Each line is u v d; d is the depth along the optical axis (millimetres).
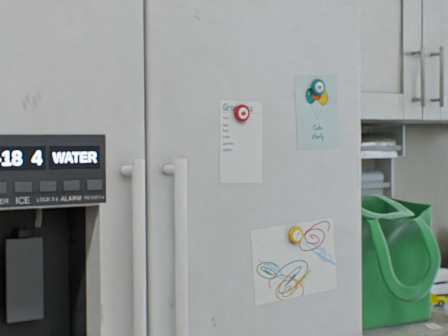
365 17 2574
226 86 1838
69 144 1654
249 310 1875
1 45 1588
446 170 3212
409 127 3114
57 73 1643
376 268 2379
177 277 1721
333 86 1985
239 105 1847
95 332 1716
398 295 2264
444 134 3204
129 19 1719
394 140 2915
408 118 2657
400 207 2448
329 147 1982
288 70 1920
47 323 1784
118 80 1709
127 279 1724
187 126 1790
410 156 3118
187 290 1727
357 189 2027
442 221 3204
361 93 2560
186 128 1789
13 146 1598
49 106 1636
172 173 1738
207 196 1817
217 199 1830
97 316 1708
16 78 1603
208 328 1822
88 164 1674
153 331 1757
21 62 1607
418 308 2440
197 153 1803
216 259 1830
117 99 1708
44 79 1630
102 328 1698
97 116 1687
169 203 1771
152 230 1752
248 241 1871
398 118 2636
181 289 1719
